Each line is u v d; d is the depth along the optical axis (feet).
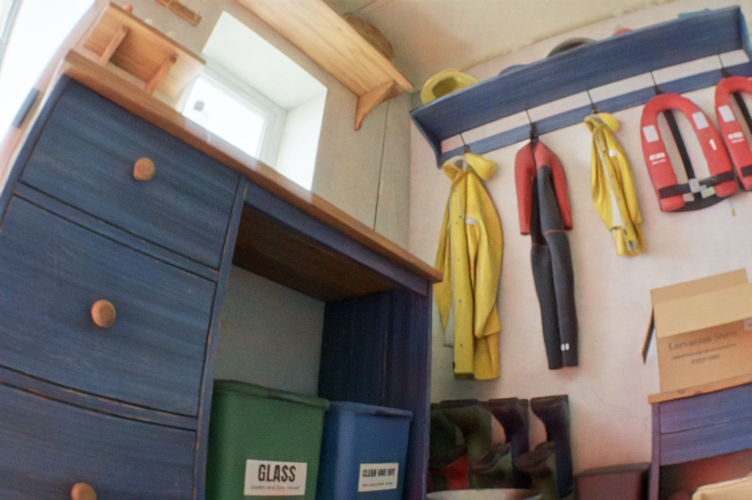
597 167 5.117
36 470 1.287
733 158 3.764
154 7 3.779
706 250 3.997
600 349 4.516
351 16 5.841
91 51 3.131
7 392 1.291
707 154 4.001
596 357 4.514
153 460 1.804
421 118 6.733
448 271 5.905
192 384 2.118
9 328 1.375
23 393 1.358
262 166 2.732
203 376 2.189
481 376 5.160
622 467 3.357
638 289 4.447
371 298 4.680
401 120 7.625
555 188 5.309
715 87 4.321
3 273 1.396
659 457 2.735
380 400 4.139
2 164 2.388
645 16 5.349
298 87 6.026
